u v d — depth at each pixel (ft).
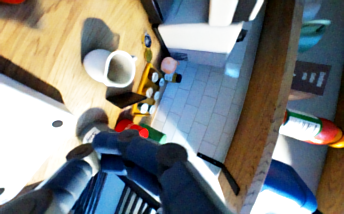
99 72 0.502
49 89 0.451
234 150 1.085
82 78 0.580
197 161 1.390
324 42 1.057
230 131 1.305
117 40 0.701
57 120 0.380
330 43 1.030
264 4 1.427
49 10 0.359
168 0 0.819
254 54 1.358
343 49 0.970
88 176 0.167
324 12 1.104
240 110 1.329
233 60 1.469
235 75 1.417
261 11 1.427
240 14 0.556
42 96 0.384
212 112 1.451
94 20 0.522
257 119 0.843
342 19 1.014
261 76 1.006
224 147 1.294
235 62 1.451
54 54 0.426
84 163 0.166
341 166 0.738
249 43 1.416
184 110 1.625
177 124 1.623
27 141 0.313
